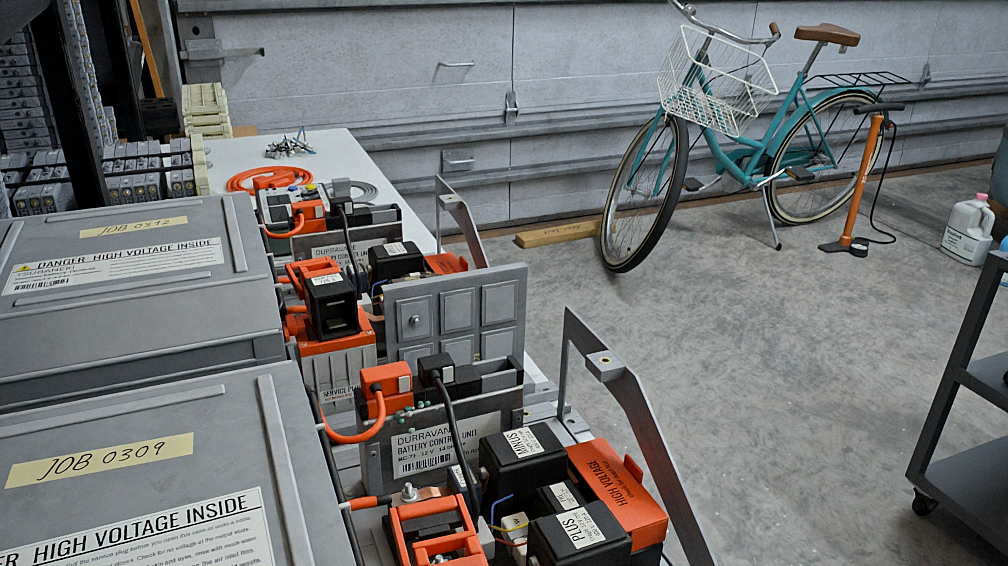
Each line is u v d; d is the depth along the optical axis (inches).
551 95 119.26
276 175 57.97
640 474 23.22
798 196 145.05
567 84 119.50
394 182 114.94
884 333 97.68
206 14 93.89
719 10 124.87
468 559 16.99
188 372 27.07
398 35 105.60
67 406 20.61
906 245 124.45
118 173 48.81
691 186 122.49
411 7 103.91
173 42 92.25
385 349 33.98
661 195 137.65
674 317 100.41
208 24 94.70
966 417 81.32
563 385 29.49
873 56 143.57
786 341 95.34
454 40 109.18
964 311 103.68
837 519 67.12
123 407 20.51
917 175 159.20
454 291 30.11
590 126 122.22
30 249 29.92
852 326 99.20
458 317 30.75
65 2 50.68
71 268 28.41
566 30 115.48
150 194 47.05
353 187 58.58
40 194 44.79
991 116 165.41
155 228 32.11
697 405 82.53
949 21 147.66
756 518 67.12
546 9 112.60
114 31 61.94
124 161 51.56
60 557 15.81
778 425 79.53
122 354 25.83
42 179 47.79
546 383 34.66
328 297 28.45
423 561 16.91
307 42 101.10
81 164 36.62
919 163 162.49
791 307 103.68
